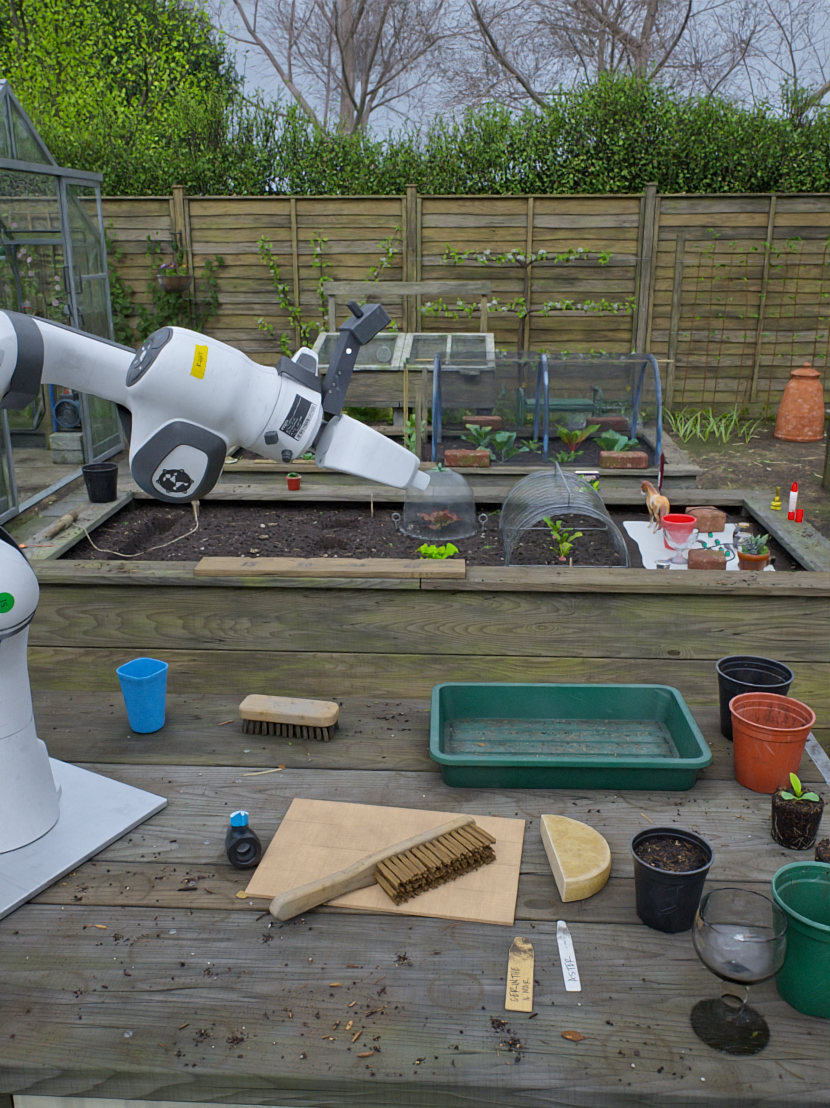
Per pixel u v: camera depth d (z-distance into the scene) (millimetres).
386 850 1148
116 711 1567
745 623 2680
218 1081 897
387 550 3157
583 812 1291
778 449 7275
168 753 1440
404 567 2709
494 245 8067
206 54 21164
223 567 2714
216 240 8174
